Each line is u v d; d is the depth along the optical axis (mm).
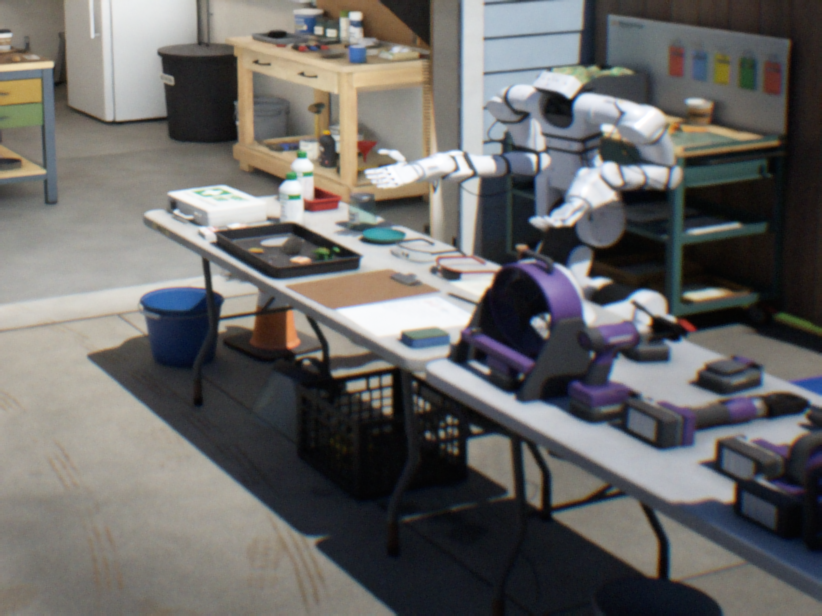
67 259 6271
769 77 5187
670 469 2707
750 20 5308
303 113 8331
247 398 4665
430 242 4225
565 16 6030
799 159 5166
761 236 5359
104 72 9170
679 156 4976
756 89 5252
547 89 4241
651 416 2807
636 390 2962
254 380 4820
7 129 9186
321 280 3904
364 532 3747
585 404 2933
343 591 3453
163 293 5131
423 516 3830
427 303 3701
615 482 2709
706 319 5350
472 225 5966
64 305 5643
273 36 7761
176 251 6365
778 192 5180
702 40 5467
